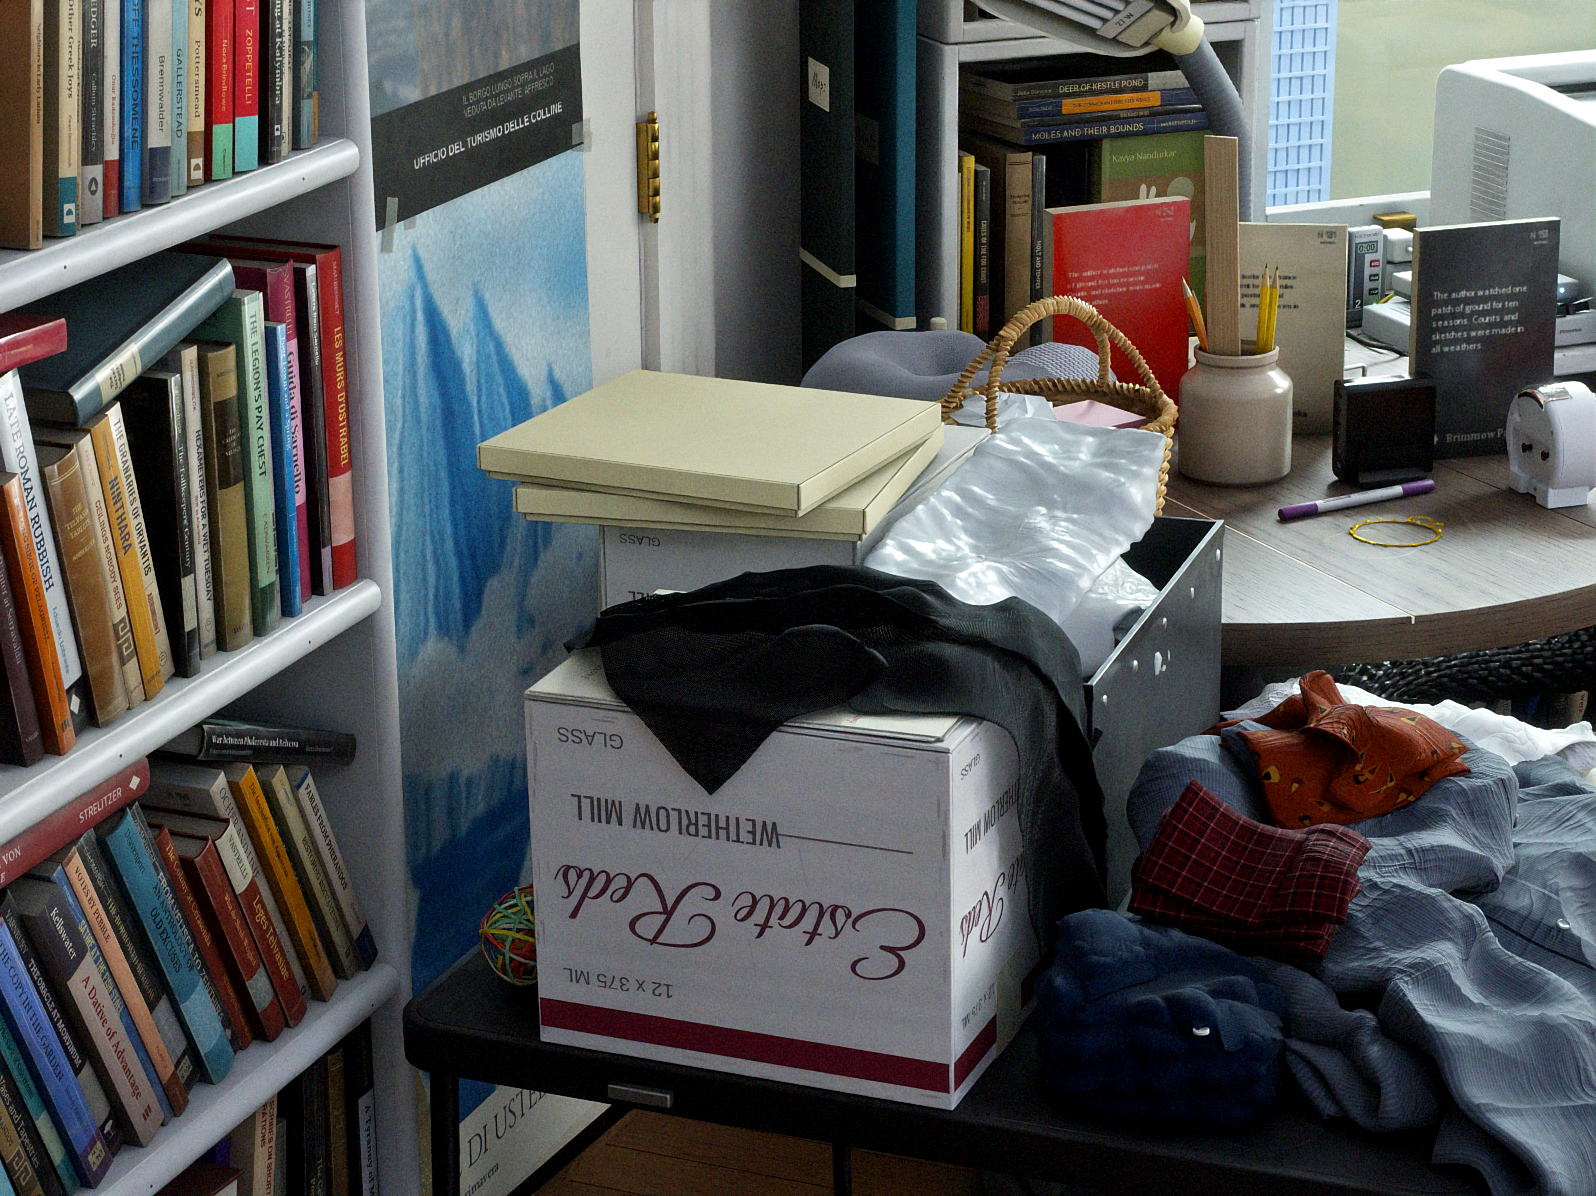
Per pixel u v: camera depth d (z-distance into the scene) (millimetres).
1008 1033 2261
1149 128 3623
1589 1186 2089
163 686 2124
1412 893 2225
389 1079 2455
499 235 3102
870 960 2163
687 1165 3491
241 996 2282
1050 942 2272
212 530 2171
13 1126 2027
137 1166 2148
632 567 2597
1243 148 3416
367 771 2382
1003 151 3595
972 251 3591
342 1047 2420
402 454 2972
